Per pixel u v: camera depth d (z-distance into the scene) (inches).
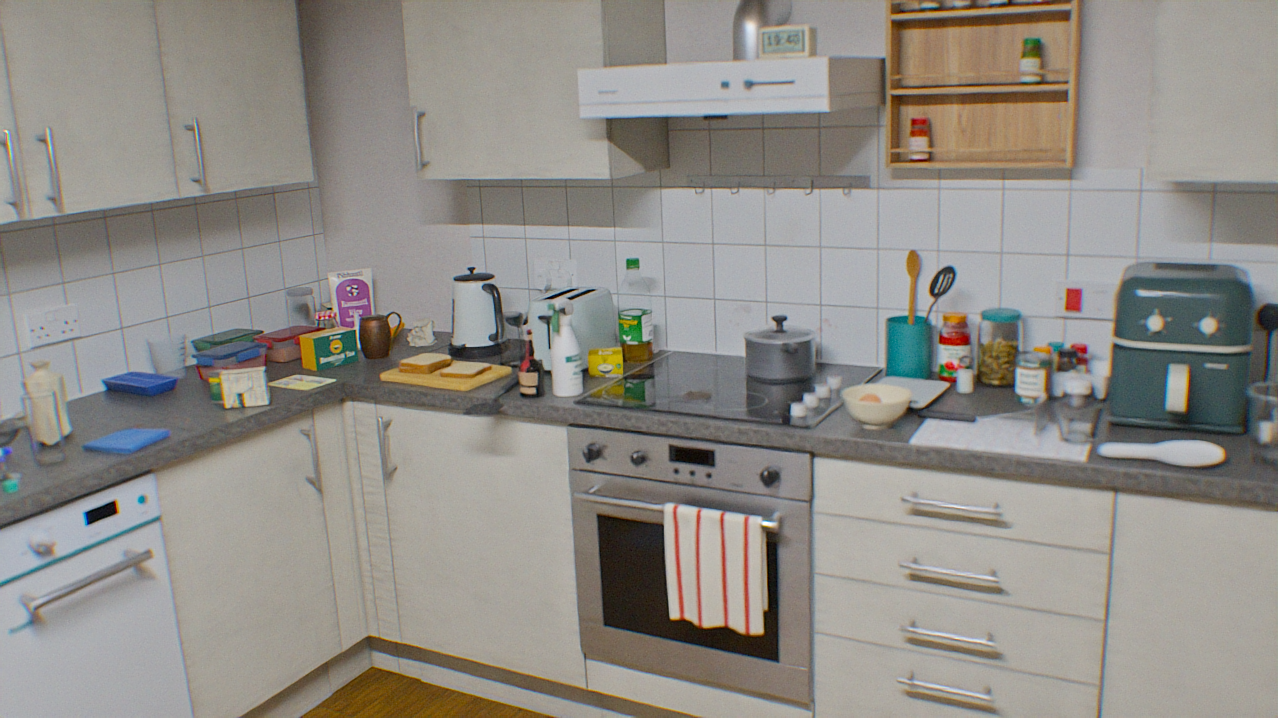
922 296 107.69
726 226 115.69
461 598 115.10
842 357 113.05
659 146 114.78
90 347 113.99
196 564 101.32
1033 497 84.52
